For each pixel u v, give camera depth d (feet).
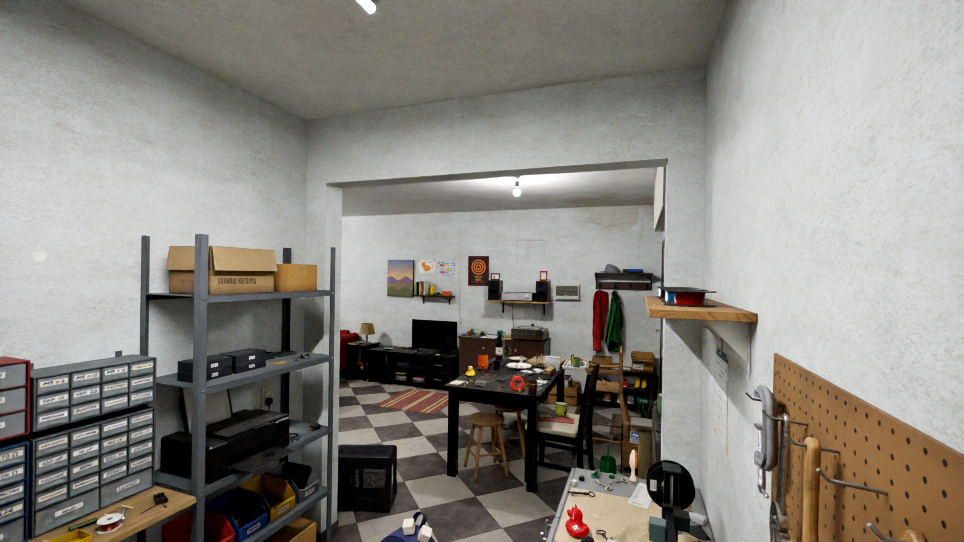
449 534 8.922
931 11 1.380
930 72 1.380
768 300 3.047
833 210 2.052
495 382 11.859
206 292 5.467
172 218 6.169
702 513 5.415
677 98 6.256
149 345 5.907
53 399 4.562
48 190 4.870
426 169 7.689
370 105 7.831
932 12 1.376
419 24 5.264
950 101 1.288
